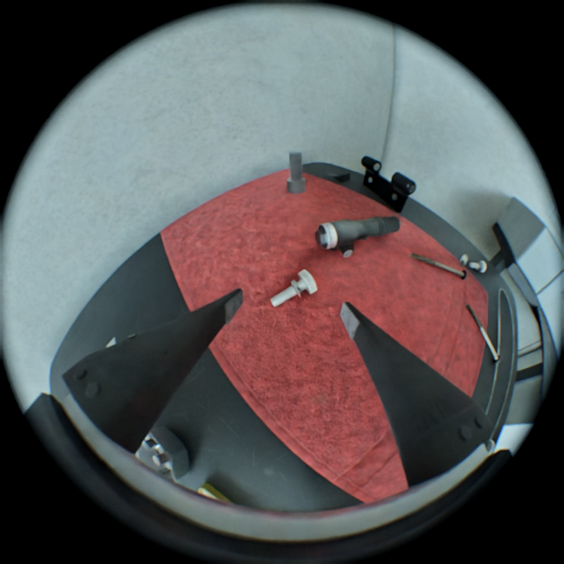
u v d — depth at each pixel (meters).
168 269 0.166
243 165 0.262
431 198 0.496
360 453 0.060
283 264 0.148
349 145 0.387
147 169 0.149
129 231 0.189
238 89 0.126
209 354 0.112
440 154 0.306
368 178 0.229
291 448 0.069
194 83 0.081
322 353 0.103
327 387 0.090
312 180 0.253
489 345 0.066
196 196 0.247
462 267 0.128
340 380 0.092
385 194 0.206
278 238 0.168
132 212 0.174
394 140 0.441
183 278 0.150
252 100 0.157
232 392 0.096
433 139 0.281
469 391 0.056
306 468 0.061
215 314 0.065
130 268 0.181
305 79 0.147
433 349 0.089
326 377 0.094
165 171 0.173
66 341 0.111
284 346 0.109
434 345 0.091
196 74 0.068
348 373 0.094
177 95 0.085
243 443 0.074
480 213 0.289
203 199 0.261
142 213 0.190
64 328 0.123
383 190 0.207
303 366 0.100
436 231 0.173
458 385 0.064
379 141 0.455
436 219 0.192
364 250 0.151
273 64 0.098
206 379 0.101
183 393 0.094
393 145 0.467
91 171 0.076
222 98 0.129
